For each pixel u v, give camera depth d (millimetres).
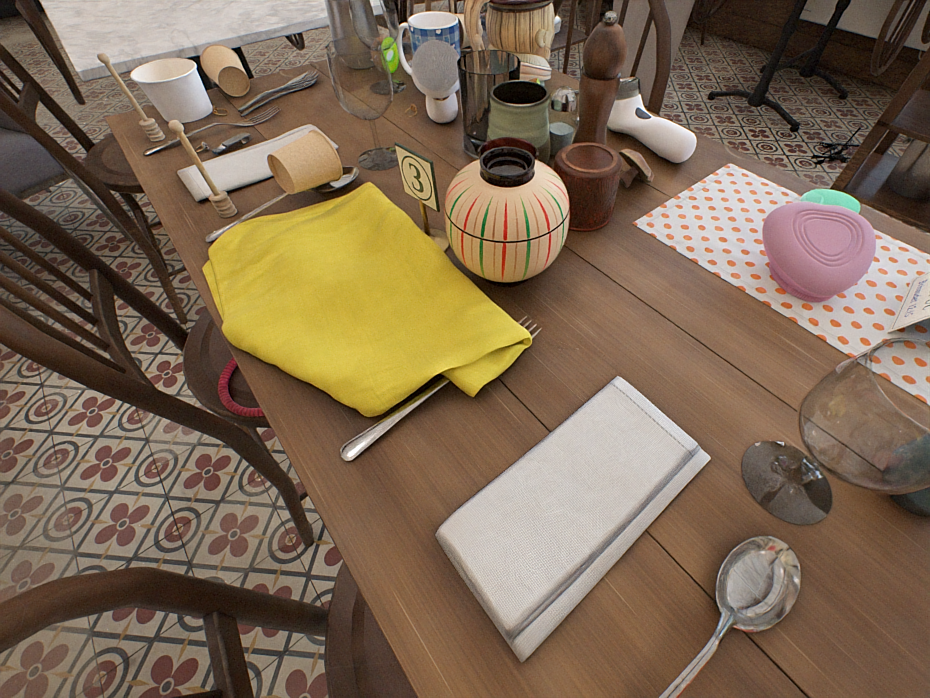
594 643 252
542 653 249
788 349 386
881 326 402
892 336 395
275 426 338
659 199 529
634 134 599
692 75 2607
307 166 481
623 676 243
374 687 463
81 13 973
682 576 274
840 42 2567
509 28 614
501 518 287
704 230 491
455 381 342
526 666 245
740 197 531
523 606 255
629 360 378
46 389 1225
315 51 2839
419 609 262
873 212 514
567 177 447
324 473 315
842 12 2225
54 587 257
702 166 577
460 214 352
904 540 287
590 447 320
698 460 318
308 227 469
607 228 494
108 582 289
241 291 424
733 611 259
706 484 310
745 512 298
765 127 2200
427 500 303
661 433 327
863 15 2369
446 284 405
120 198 1804
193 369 718
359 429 337
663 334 397
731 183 550
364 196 501
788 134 2155
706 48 2886
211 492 1045
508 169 359
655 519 295
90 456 1101
